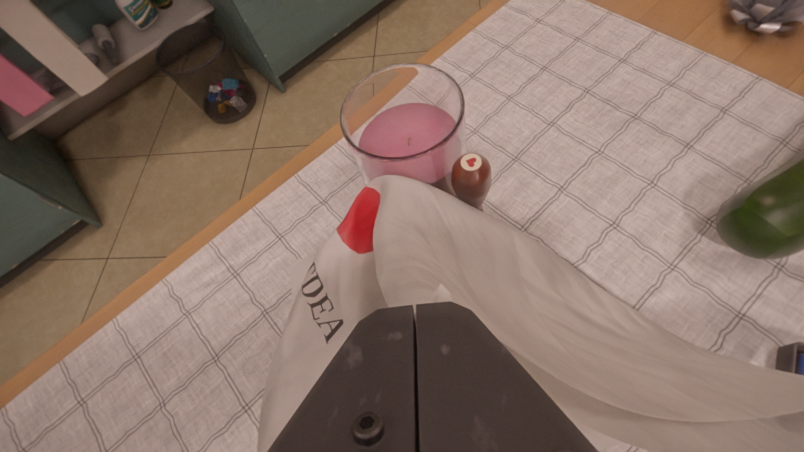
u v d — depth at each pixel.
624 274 0.280
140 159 1.667
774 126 0.313
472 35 0.408
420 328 0.106
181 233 1.469
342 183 0.350
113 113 1.819
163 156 1.655
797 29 0.352
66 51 1.166
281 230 0.338
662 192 0.302
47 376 0.311
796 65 0.336
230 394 0.284
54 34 1.126
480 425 0.078
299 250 0.327
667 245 0.285
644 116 0.334
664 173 0.309
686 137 0.320
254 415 0.275
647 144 0.322
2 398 0.310
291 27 1.535
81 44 1.604
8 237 1.325
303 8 1.521
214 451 0.269
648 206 0.299
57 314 1.394
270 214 0.347
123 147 1.713
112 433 0.284
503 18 0.412
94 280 1.434
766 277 0.266
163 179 1.599
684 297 0.268
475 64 0.390
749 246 0.240
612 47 0.373
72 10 1.529
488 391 0.085
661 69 0.353
